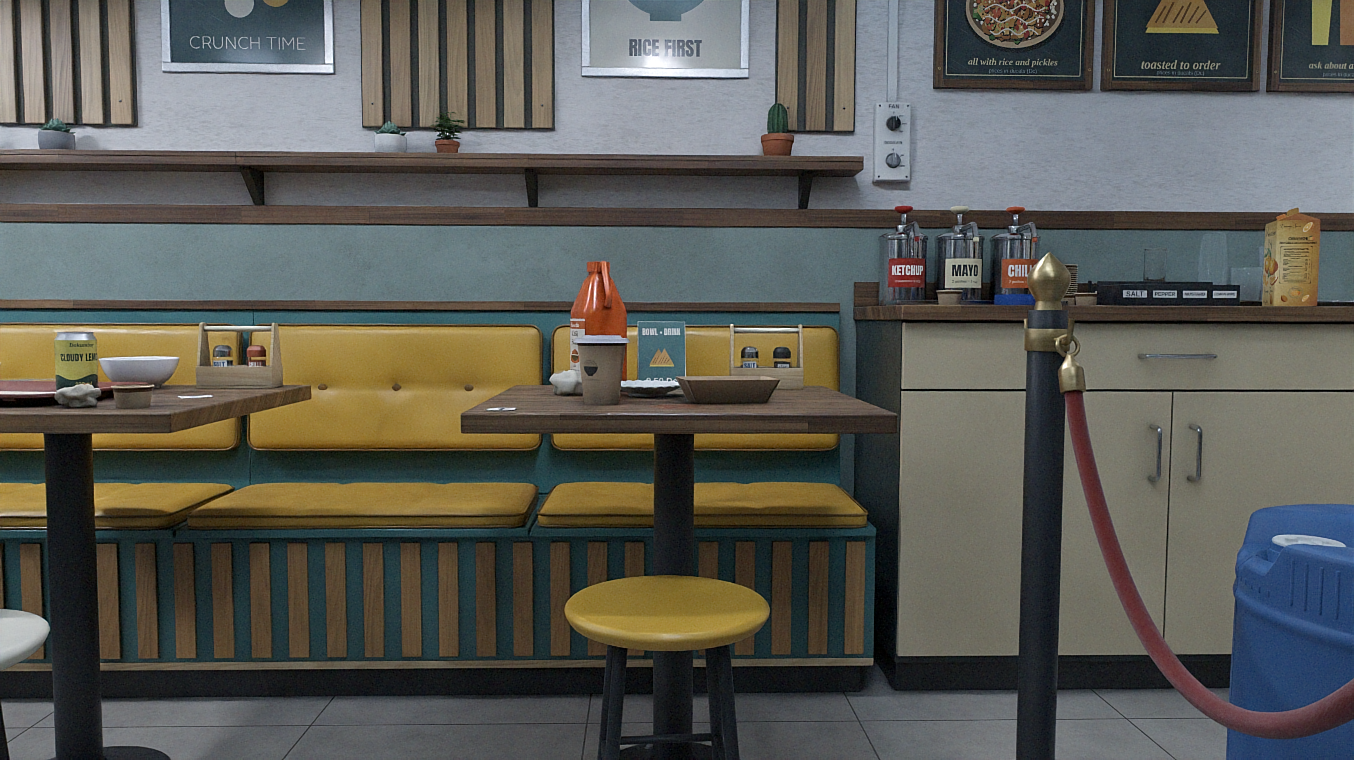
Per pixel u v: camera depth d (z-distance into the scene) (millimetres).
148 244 2575
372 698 2210
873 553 2195
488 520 2152
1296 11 2609
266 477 2541
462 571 2171
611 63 2574
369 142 2575
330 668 2177
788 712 2140
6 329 2472
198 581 2156
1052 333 1257
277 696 2219
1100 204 2641
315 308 2552
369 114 2548
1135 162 2636
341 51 2558
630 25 2570
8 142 2548
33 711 2130
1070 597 2213
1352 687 717
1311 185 2654
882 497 2349
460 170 2524
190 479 2535
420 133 2577
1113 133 2630
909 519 2191
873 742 1990
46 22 2522
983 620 2211
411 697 2216
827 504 2206
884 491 2330
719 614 1409
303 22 2545
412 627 2168
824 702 2196
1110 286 2253
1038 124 2622
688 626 1351
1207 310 2159
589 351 1603
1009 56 2595
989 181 2628
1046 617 1284
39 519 2121
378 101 2546
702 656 2199
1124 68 2606
